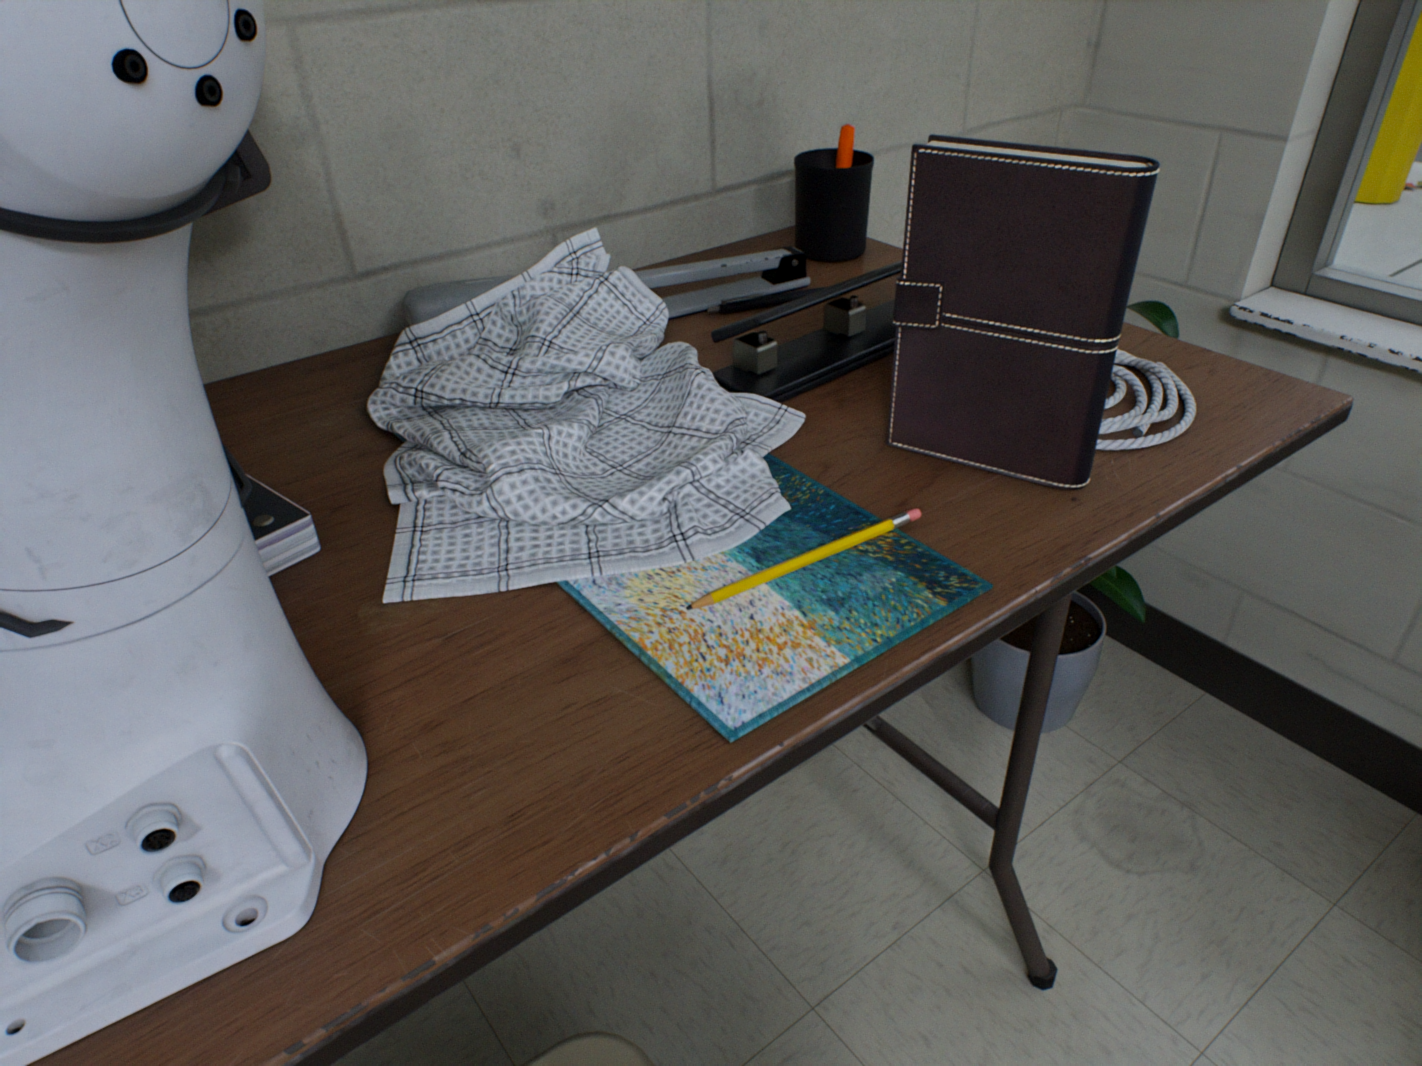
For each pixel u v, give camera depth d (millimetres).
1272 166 1242
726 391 735
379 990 387
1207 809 1403
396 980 390
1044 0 1285
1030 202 593
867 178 1023
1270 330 1314
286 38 780
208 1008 383
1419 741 1359
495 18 870
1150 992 1183
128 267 287
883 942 1241
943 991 1187
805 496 671
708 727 499
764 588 587
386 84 839
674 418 734
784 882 1315
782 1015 1166
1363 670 1383
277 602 427
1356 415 1269
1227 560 1484
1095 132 1407
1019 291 623
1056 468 669
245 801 394
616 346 774
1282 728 1510
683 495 645
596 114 967
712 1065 1120
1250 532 1439
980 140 618
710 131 1056
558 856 436
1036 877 1315
